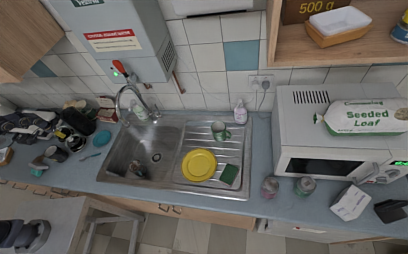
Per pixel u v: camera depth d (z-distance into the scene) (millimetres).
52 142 1278
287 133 707
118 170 1167
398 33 435
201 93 1072
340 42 471
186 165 987
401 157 588
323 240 1216
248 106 1098
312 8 522
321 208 771
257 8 663
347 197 690
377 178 722
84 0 558
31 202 1152
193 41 804
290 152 664
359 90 757
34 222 1025
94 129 1252
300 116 738
